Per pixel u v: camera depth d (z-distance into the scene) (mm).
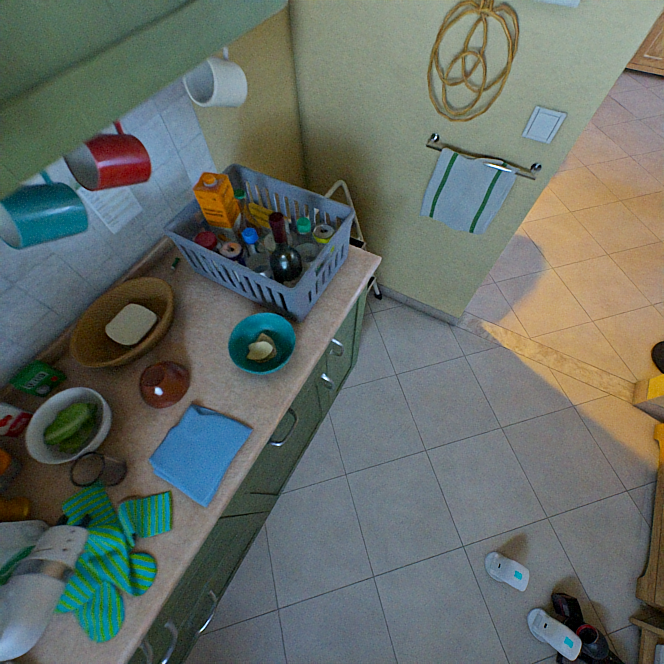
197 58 463
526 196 1101
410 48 939
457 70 924
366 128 1198
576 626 1215
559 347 1794
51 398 706
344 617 1275
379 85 1059
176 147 879
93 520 653
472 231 1222
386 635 1247
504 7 747
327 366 1083
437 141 1104
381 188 1375
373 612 1280
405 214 1420
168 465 692
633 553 1352
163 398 743
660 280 1988
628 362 1745
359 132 1225
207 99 664
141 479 694
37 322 762
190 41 444
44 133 350
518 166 1040
